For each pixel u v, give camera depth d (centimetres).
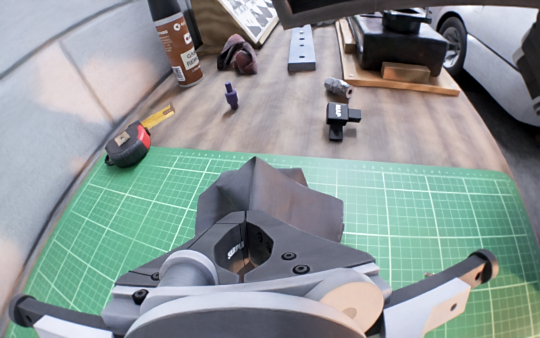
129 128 29.3
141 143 27.2
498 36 89.5
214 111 33.4
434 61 27.4
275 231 9.4
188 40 36.0
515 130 117.0
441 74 30.2
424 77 28.2
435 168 19.7
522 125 118.3
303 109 30.1
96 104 32.3
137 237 20.0
